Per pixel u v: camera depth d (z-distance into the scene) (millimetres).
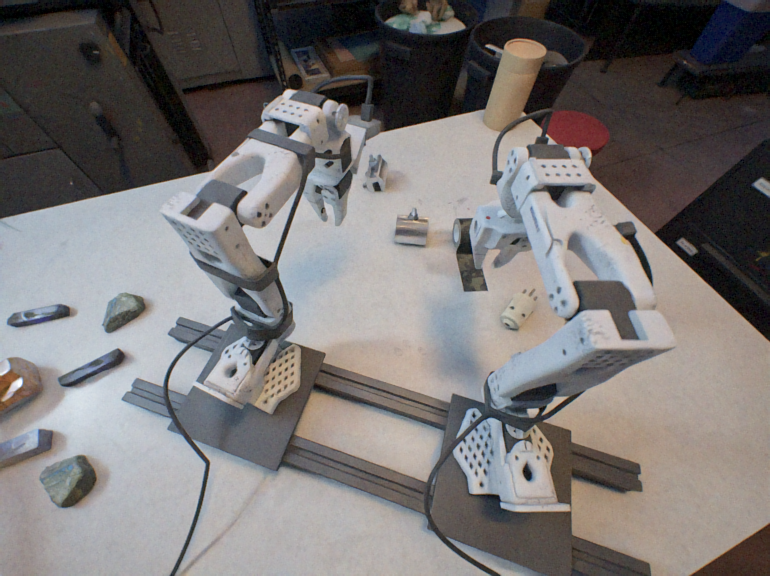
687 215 1341
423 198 633
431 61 1686
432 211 615
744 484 386
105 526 359
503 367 274
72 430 409
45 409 422
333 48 2239
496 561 346
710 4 2339
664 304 514
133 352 463
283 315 325
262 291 282
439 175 668
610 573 319
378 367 456
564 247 218
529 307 472
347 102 2482
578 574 342
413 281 532
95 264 542
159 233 579
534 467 301
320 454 371
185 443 403
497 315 501
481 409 393
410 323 492
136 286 521
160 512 366
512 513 339
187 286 522
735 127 2366
